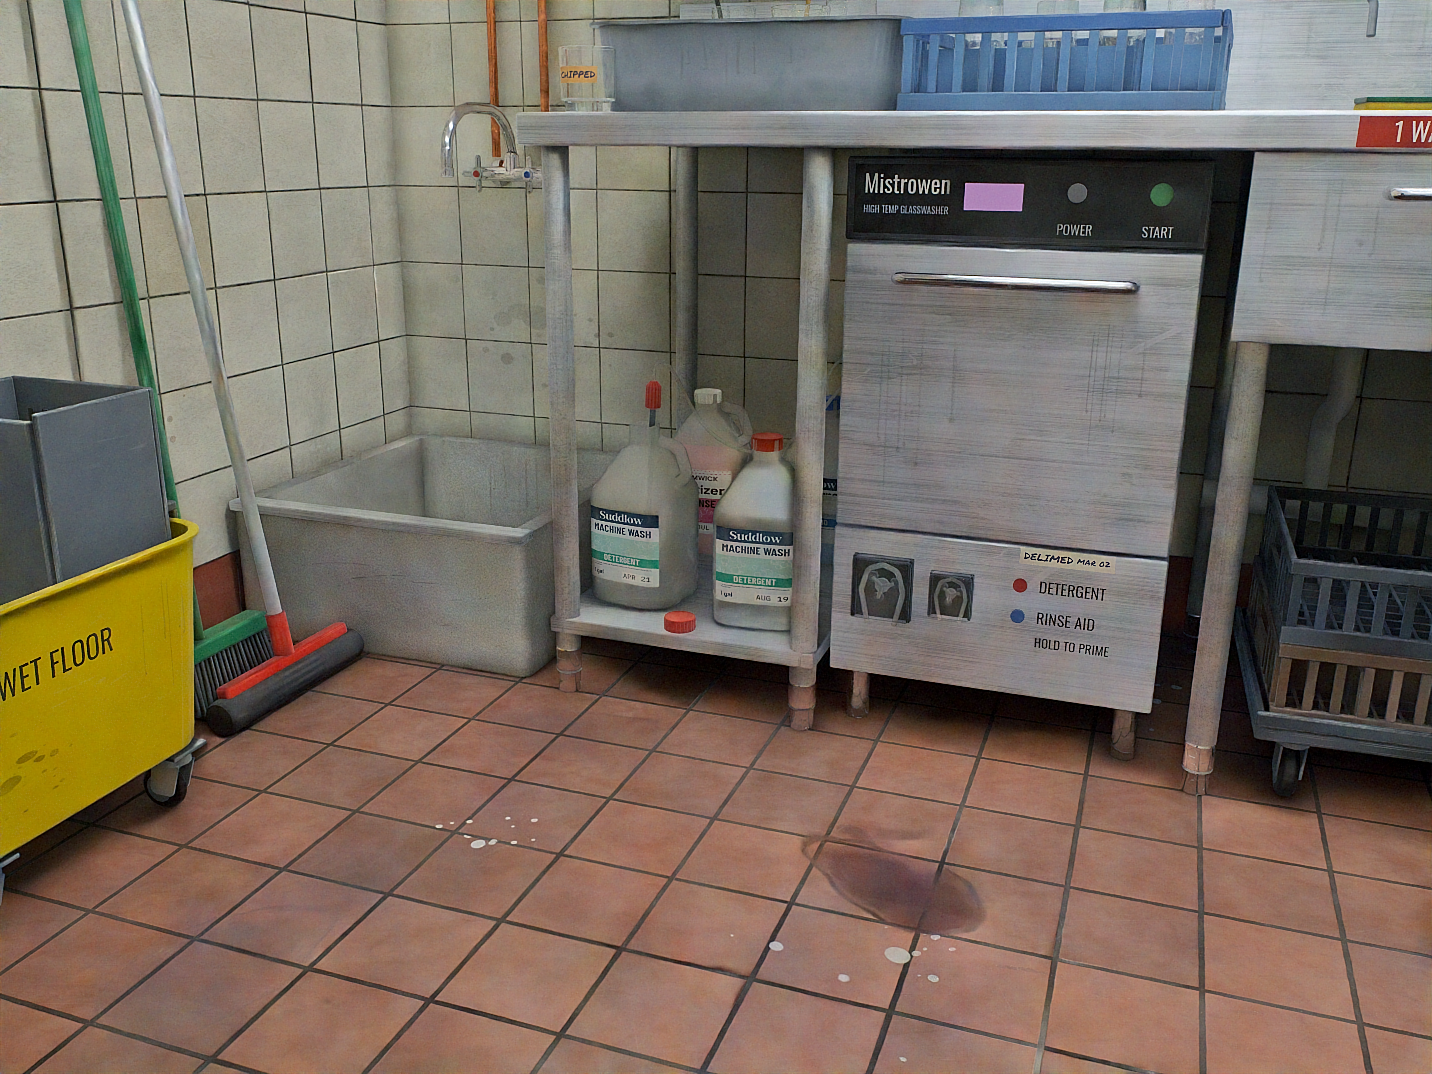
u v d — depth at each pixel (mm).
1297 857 1600
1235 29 1999
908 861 1585
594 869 1563
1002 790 1761
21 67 1757
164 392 2078
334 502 2455
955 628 1830
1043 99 1592
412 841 1622
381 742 1889
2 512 1470
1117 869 1570
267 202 2260
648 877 1546
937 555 1809
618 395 2577
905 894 1513
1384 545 2157
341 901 1493
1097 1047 1260
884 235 1705
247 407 2266
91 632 1467
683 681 2110
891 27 1761
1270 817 1695
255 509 1971
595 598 2114
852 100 1805
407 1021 1291
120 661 1519
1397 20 1922
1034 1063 1238
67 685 1447
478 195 2561
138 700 1559
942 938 1432
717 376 2491
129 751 1560
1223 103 1700
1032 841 1632
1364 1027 1291
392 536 2125
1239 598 2264
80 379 1914
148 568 1536
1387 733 1627
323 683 2093
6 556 1488
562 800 1726
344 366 2521
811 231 1713
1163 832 1656
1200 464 2224
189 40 2044
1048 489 1724
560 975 1363
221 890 1514
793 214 2351
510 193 2536
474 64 2486
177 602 1594
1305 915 1479
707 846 1615
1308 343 1529
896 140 1608
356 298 2535
